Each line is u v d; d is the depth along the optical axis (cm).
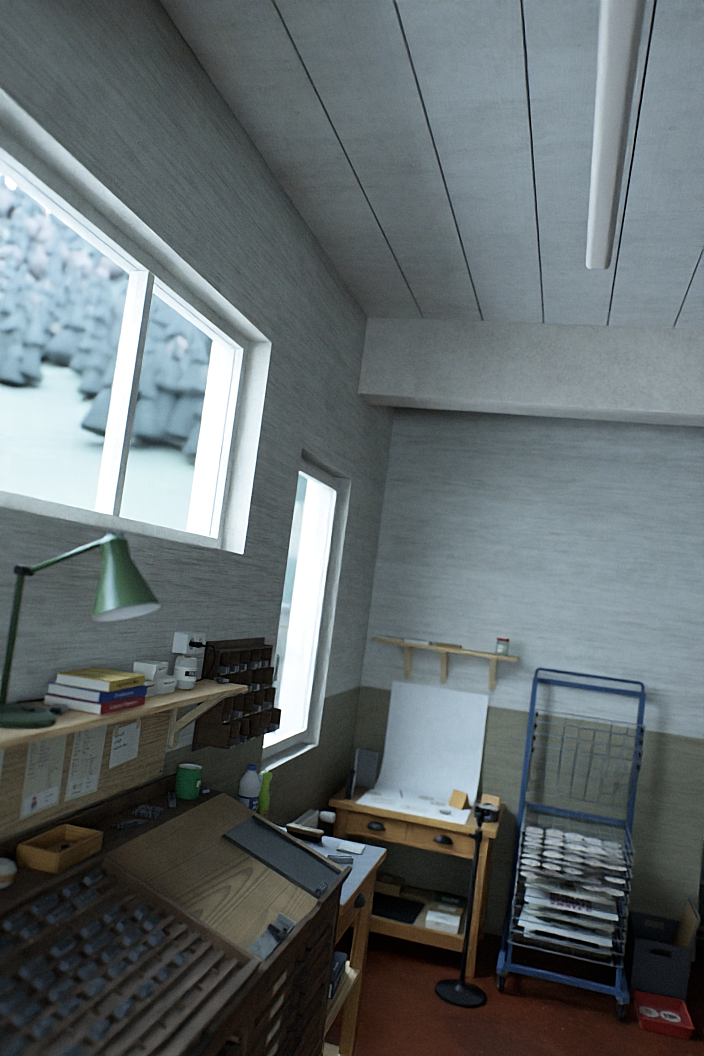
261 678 313.0
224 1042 163.4
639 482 474.2
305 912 213.3
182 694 225.8
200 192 240.4
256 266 285.3
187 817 233.5
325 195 301.4
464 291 377.9
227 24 213.3
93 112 186.9
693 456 468.2
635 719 461.8
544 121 238.8
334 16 205.3
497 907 470.1
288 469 338.3
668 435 472.8
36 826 194.2
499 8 195.6
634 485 474.7
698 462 467.2
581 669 471.8
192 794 248.9
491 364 411.5
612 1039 366.0
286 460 334.9
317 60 223.7
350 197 300.5
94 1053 132.3
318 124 255.1
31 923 153.4
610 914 400.5
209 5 206.8
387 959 419.8
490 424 499.3
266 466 314.2
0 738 147.2
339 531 433.0
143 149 208.6
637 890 452.6
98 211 207.9
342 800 434.7
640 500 473.0
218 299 265.3
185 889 196.3
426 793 471.4
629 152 249.0
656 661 462.1
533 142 250.3
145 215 212.9
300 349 337.3
